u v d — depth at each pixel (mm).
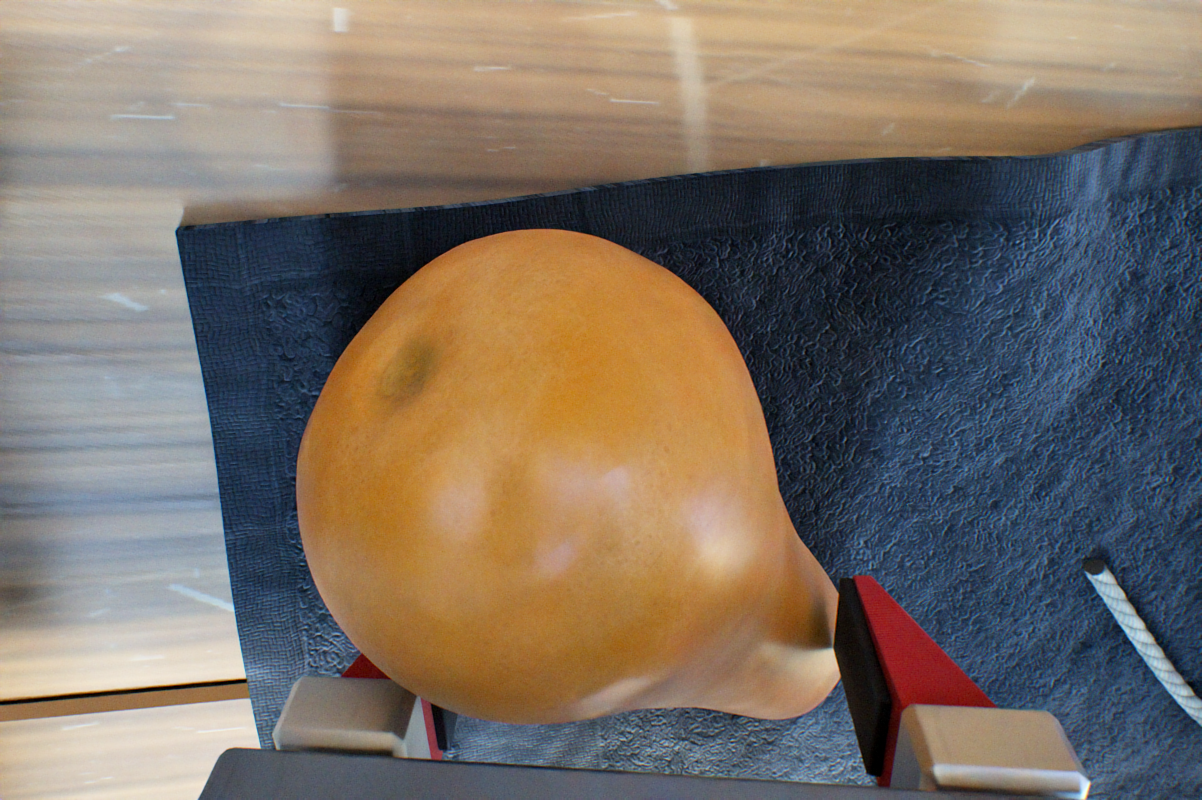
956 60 164
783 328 169
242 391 150
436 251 150
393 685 125
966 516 192
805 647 145
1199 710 222
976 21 162
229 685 174
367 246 147
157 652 166
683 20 151
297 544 161
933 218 164
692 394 101
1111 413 192
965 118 168
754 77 157
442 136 148
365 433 107
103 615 162
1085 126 174
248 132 142
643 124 155
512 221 151
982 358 176
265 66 139
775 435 176
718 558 101
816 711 201
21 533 154
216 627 167
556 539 94
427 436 101
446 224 149
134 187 141
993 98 168
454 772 105
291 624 166
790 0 154
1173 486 203
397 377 112
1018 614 205
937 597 198
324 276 147
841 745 206
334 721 120
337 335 151
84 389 149
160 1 133
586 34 148
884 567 192
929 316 172
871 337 173
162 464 155
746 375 114
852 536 188
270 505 158
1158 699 225
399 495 100
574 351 100
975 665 207
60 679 164
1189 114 178
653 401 98
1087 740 224
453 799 102
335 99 143
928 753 108
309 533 112
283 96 141
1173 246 182
